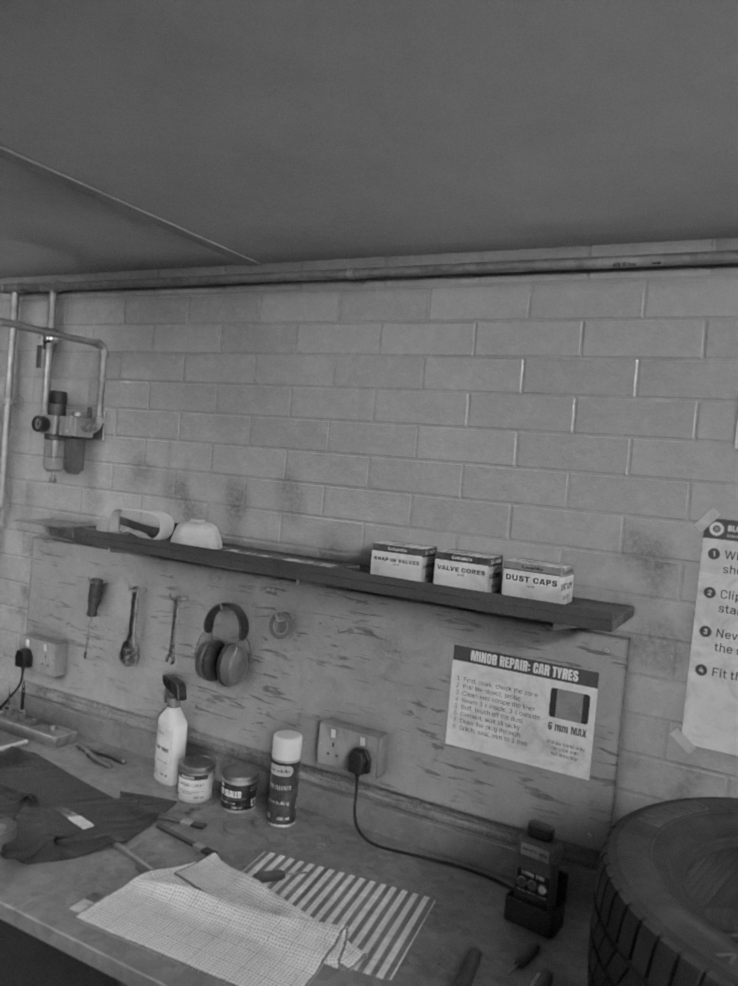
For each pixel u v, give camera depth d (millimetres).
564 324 1559
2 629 2329
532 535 1585
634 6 761
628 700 1495
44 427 2087
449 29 828
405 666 1694
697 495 1442
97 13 855
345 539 1787
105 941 1268
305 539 1837
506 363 1613
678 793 1452
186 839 1606
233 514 1936
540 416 1579
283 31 859
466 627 1630
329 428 1809
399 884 1517
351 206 1424
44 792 1776
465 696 1629
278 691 1847
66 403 2142
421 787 1674
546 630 1552
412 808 1703
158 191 1432
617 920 914
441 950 1320
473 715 1621
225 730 1919
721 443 1424
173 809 1752
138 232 1718
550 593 1413
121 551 1901
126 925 1307
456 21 812
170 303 2036
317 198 1396
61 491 2218
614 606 1464
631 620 1494
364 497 1765
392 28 835
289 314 1864
